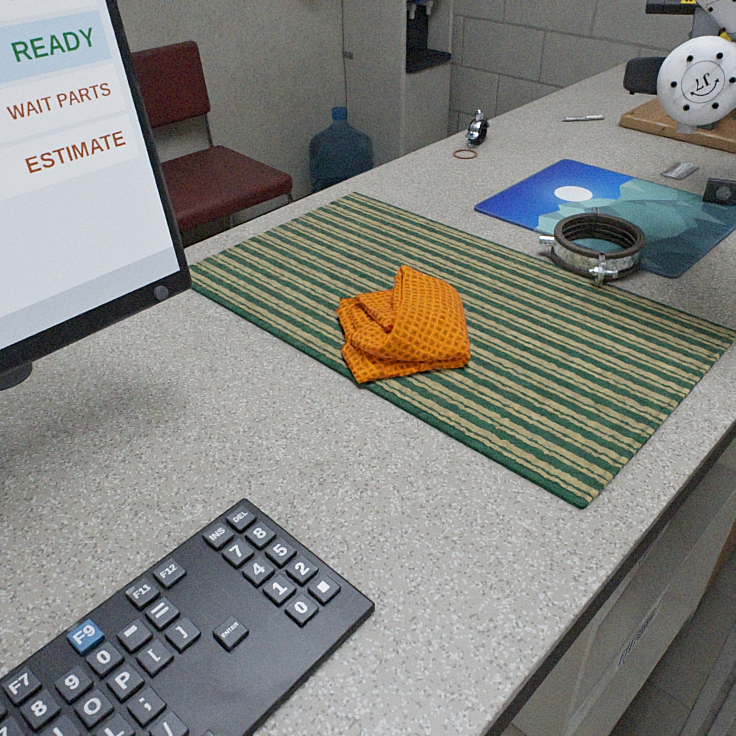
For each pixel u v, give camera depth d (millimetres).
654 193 1064
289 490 606
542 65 2966
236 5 2517
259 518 558
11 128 493
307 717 452
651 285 862
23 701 444
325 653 478
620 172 1139
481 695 461
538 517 578
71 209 539
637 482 607
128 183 565
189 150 2616
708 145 1214
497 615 508
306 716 452
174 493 606
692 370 722
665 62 646
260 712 447
